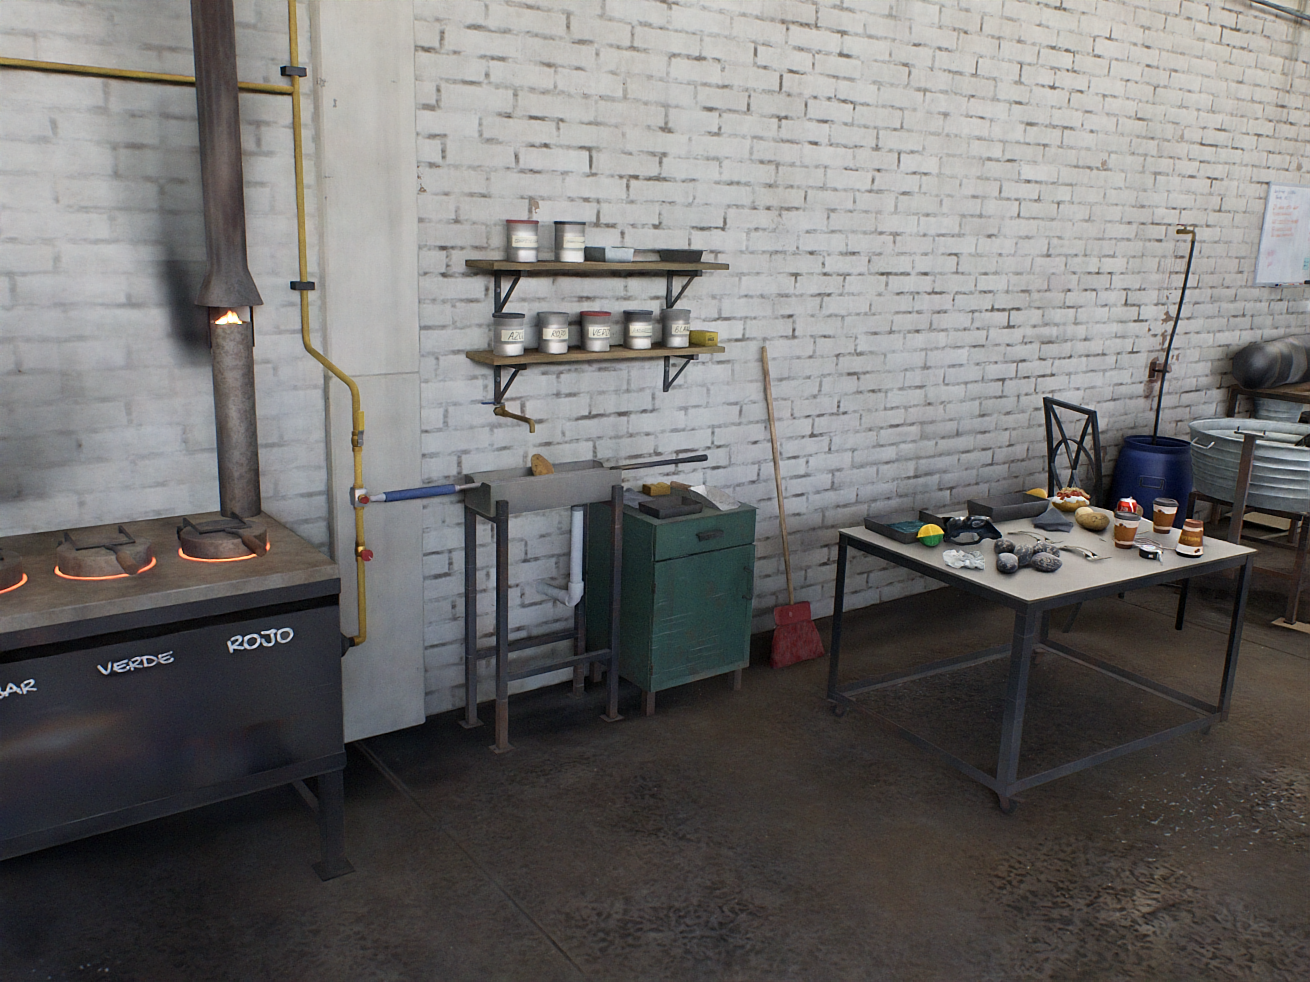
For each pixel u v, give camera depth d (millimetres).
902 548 3672
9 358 2939
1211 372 6602
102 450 3119
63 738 2498
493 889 2934
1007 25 4934
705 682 4287
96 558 2622
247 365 3100
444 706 3950
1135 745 3674
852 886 3002
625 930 2784
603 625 4129
